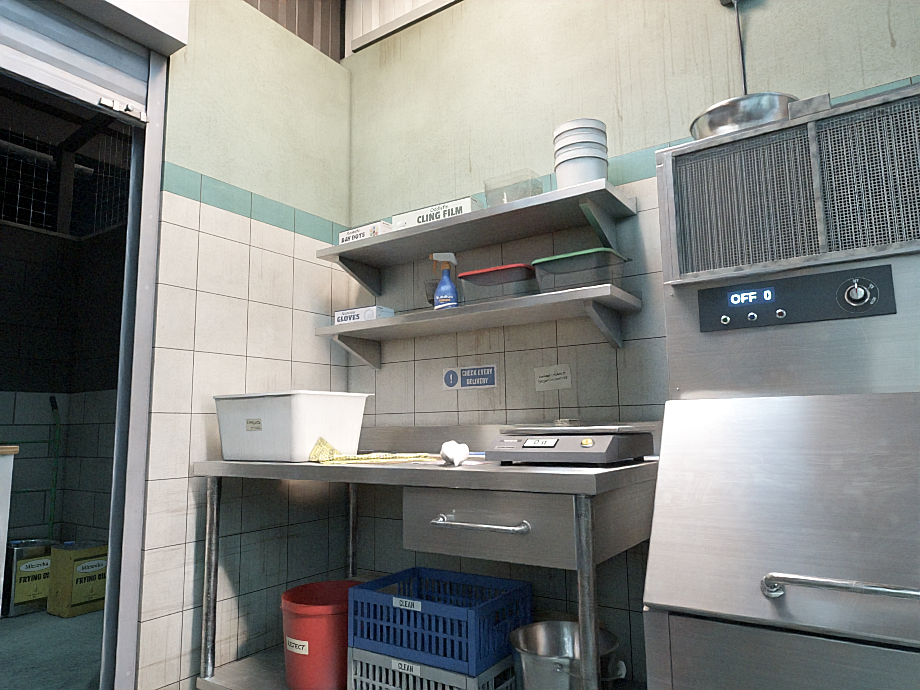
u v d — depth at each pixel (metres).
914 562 0.868
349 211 2.639
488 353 2.168
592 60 2.055
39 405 3.762
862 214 1.145
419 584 1.868
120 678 1.717
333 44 2.751
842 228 1.128
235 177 2.167
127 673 1.733
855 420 1.026
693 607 0.976
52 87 1.700
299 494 2.278
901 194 1.114
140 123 1.904
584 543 1.195
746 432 1.107
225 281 2.096
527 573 1.997
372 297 2.512
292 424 1.733
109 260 3.798
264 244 2.247
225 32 2.187
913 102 1.086
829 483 0.987
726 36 1.814
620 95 1.985
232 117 2.179
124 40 1.903
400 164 2.500
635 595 1.797
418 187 2.432
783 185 1.226
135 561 1.779
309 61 2.520
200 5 2.111
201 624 1.914
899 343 1.069
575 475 1.191
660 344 1.830
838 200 1.136
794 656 0.907
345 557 2.441
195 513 1.930
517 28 2.241
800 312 1.157
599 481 1.185
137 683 1.742
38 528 3.699
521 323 2.088
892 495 0.932
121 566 1.747
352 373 2.532
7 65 1.613
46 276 3.858
